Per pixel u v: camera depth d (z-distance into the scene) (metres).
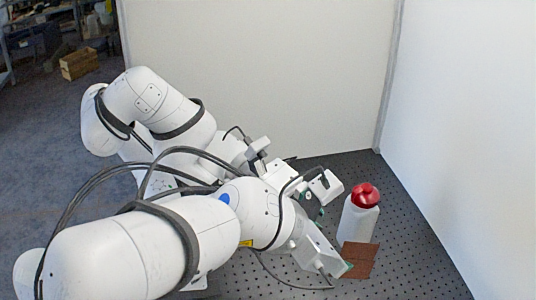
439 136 0.884
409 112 1.023
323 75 1.056
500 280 0.638
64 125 3.049
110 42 4.238
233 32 0.922
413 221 0.980
